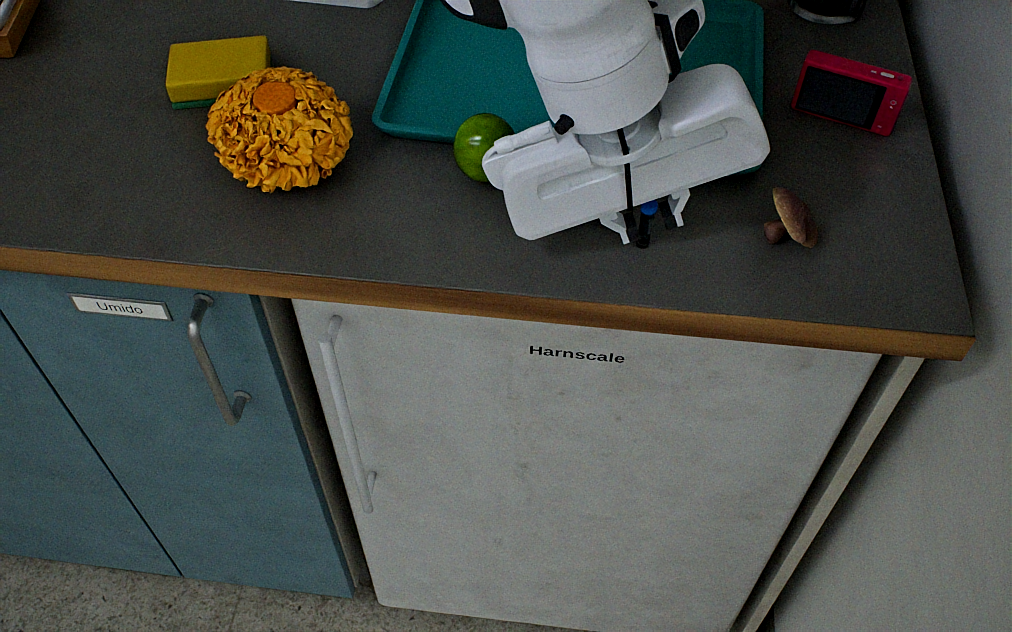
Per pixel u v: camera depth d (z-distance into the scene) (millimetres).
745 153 694
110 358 957
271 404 989
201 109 891
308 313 877
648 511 1107
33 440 1130
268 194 822
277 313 924
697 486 1045
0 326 936
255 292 790
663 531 1143
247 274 772
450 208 811
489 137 780
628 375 892
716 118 655
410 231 795
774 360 846
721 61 925
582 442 1000
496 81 908
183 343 917
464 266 771
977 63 845
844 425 985
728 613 1322
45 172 841
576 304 750
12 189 828
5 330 940
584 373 899
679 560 1203
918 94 898
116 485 1202
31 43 955
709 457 993
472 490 1119
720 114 653
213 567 1389
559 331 851
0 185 831
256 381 956
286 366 970
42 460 1172
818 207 809
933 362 884
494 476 1085
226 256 779
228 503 1201
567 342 863
